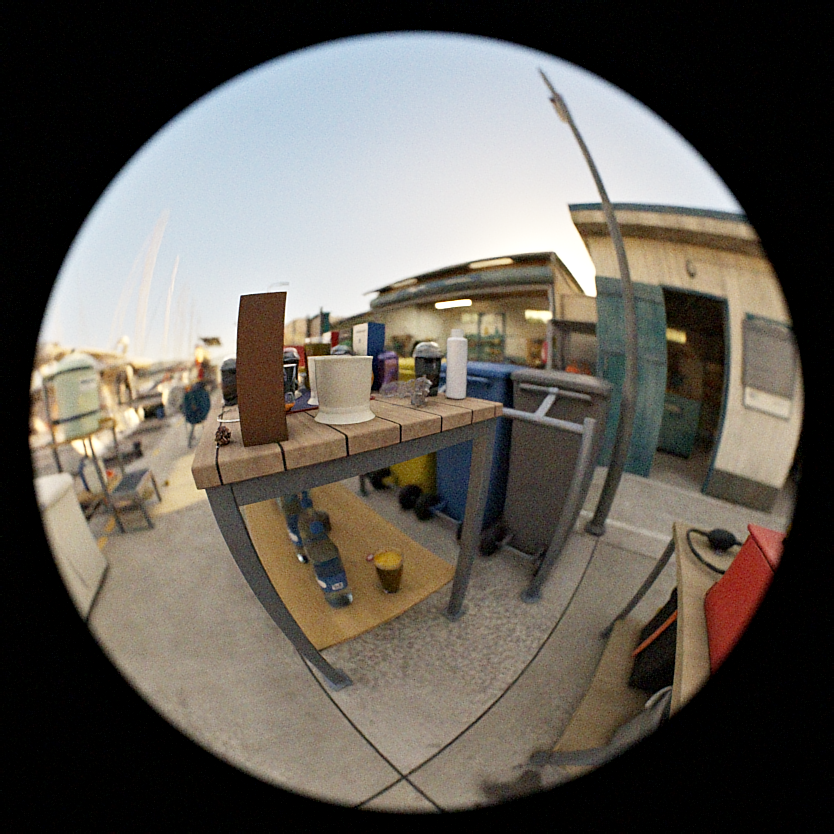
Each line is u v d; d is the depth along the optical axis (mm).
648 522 1069
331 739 187
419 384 597
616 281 1556
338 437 321
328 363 360
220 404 555
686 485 1321
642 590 389
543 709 259
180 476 1526
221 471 215
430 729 262
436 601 867
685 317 2266
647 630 285
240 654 390
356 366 372
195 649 294
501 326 7138
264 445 274
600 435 796
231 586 710
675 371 3245
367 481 1965
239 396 247
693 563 197
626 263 760
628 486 1621
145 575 441
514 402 1057
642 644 247
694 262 729
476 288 4226
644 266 1261
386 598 633
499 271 3560
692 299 1470
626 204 940
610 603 616
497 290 3905
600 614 583
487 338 7584
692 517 873
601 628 508
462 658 560
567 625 600
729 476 770
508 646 583
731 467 758
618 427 1046
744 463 608
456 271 4517
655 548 809
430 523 1456
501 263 3740
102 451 1326
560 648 498
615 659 278
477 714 305
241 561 242
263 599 265
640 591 395
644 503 1303
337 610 557
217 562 817
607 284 1632
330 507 1127
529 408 999
